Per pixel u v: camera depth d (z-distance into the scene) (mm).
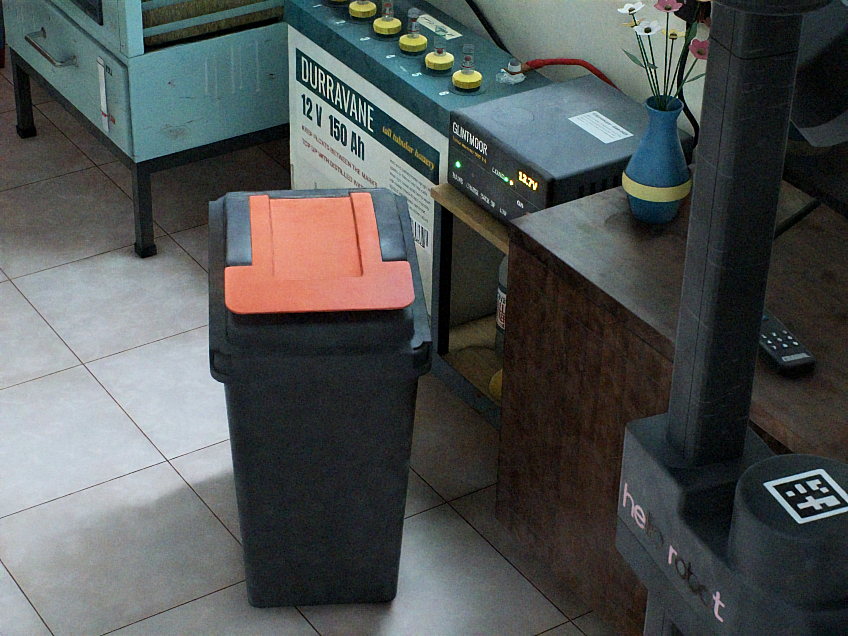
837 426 2064
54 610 2604
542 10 3061
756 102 1017
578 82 2862
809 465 1106
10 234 3452
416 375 2376
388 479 2497
